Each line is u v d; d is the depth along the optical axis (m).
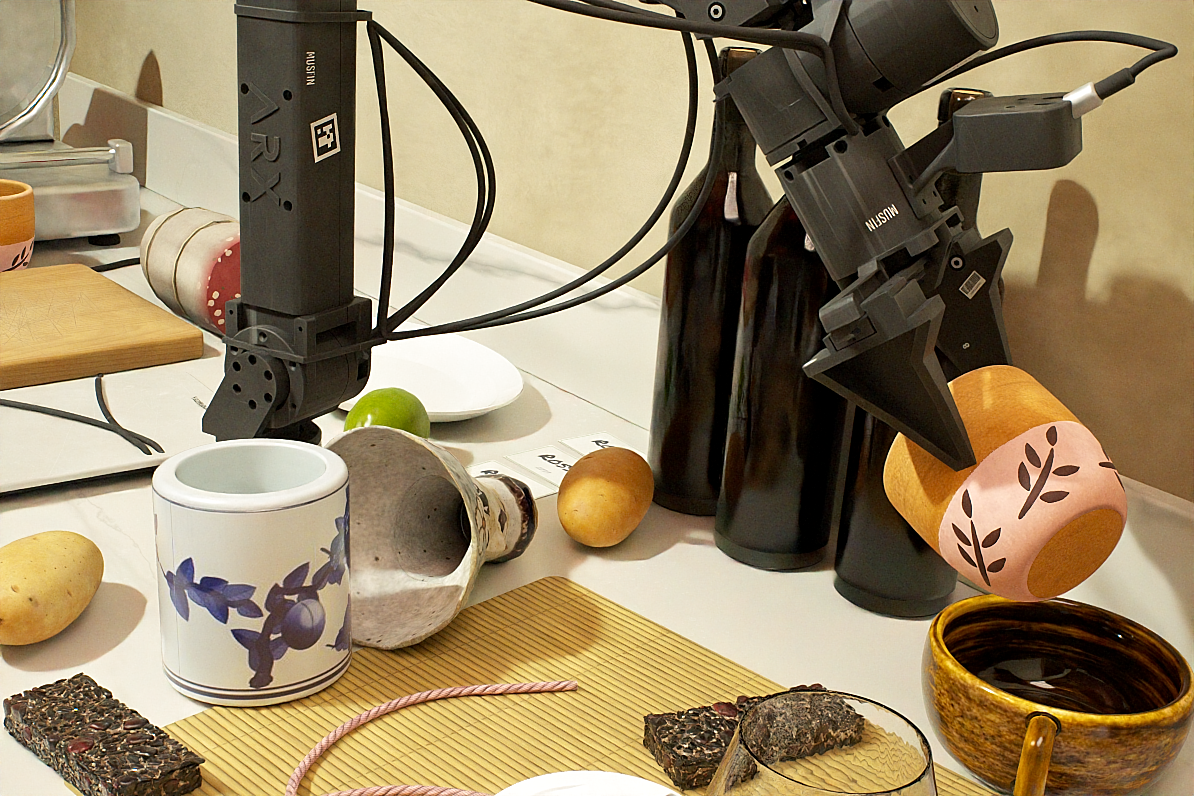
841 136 0.668
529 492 0.906
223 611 0.716
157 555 0.735
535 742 0.724
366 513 0.851
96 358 1.170
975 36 0.621
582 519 0.916
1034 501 0.643
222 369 1.212
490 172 0.864
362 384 0.895
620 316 1.150
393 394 1.021
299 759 0.696
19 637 0.752
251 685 0.728
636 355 1.143
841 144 0.662
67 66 1.653
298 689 0.738
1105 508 0.650
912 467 0.683
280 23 0.790
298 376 0.842
